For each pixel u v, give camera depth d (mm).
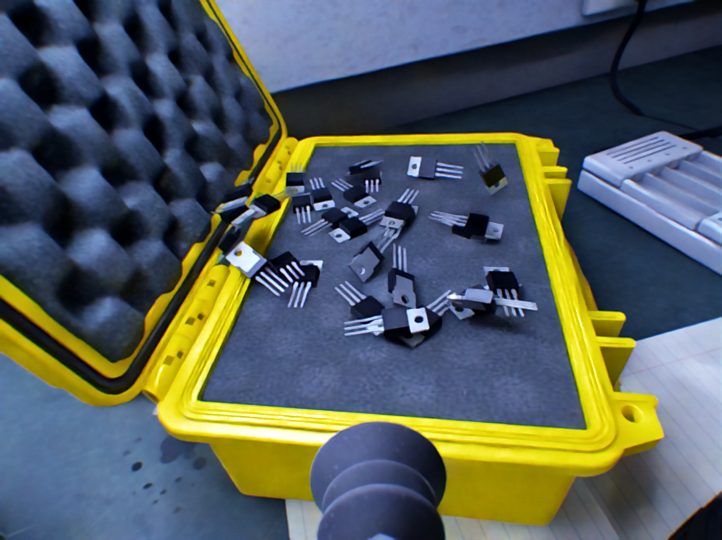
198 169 196
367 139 277
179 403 145
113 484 198
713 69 485
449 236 202
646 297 253
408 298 169
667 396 207
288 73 334
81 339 133
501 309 167
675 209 271
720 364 217
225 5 294
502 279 166
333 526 67
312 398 145
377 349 158
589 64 489
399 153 265
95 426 220
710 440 190
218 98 232
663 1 418
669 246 283
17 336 117
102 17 174
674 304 248
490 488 152
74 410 228
